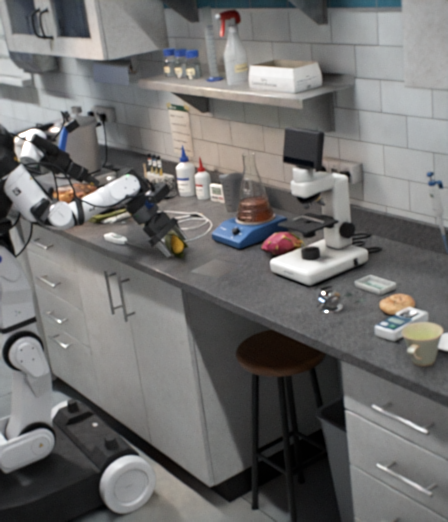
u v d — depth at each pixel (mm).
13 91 4979
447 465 2022
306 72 2763
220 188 3392
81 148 3737
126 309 3167
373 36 2651
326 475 3214
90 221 3393
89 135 3751
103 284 3263
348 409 2262
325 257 2610
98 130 4287
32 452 3093
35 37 3828
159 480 3310
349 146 2879
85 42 3477
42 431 3103
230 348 2966
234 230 2916
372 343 2172
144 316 3065
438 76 2110
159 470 3371
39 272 3762
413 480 2138
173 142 3752
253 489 3046
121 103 4020
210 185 3430
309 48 2892
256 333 3020
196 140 3607
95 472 3107
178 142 3720
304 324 2318
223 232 2971
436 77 2115
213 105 3433
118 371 3399
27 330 3018
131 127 4013
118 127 4113
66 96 4455
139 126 3951
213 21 3268
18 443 3060
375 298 2417
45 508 3027
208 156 3572
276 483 3205
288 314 2388
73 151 3730
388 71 2644
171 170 3799
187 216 3311
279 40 3000
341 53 2780
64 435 3366
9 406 3990
